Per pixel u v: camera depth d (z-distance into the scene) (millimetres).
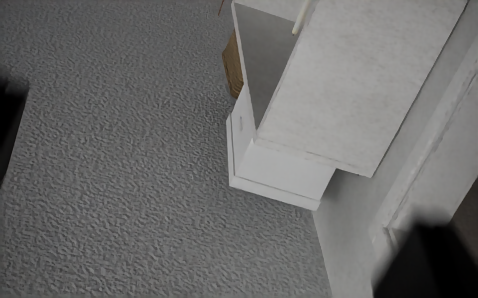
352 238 1820
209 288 1698
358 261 1757
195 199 1959
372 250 1706
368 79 1668
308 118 1708
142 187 1919
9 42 2277
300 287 1817
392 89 1685
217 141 2239
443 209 1638
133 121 2162
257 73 2005
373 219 1705
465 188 1615
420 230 80
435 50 1644
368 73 1661
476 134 1549
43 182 1794
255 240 1907
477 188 2607
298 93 1675
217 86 2533
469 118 1529
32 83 2135
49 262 1586
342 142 1745
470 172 1595
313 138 1734
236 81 2184
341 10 1584
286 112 1696
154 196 1906
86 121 2075
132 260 1683
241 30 2210
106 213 1784
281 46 2220
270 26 2321
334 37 1614
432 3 1589
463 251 78
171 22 2830
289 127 1716
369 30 1611
